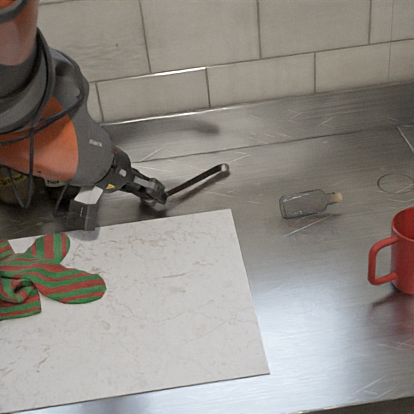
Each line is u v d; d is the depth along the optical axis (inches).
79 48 48.35
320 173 49.93
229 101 51.95
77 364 37.45
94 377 36.61
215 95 51.54
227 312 39.52
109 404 35.23
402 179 48.40
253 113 52.12
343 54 50.77
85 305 41.08
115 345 38.30
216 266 42.77
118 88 50.39
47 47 31.89
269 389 35.04
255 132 53.08
